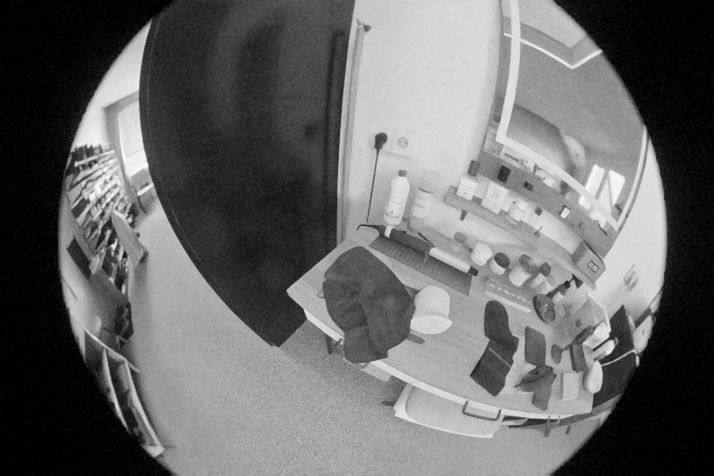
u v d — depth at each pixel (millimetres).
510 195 380
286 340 873
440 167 470
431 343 285
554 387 128
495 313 329
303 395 639
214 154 262
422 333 302
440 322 258
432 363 253
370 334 276
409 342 287
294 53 256
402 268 432
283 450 346
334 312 312
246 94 245
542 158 249
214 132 236
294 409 564
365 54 362
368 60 373
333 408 606
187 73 103
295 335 909
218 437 254
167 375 377
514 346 235
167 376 372
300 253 697
